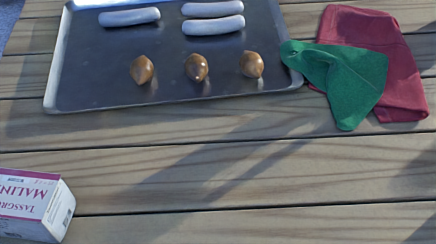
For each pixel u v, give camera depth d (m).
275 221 0.577
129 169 0.643
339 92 0.710
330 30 0.822
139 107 0.724
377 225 0.567
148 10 0.843
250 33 0.831
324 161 0.636
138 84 0.724
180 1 0.910
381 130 0.668
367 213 0.578
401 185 0.603
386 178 0.612
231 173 0.630
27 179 0.550
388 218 0.572
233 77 0.755
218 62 0.782
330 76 0.717
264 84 0.740
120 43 0.830
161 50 0.811
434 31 0.815
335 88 0.712
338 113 0.685
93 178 0.636
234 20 0.811
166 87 0.747
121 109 0.723
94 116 0.715
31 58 0.819
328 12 0.858
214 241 0.563
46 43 0.846
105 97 0.739
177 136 0.680
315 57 0.742
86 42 0.837
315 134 0.669
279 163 0.637
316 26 0.839
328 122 0.683
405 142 0.651
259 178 0.622
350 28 0.817
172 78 0.761
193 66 0.723
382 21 0.787
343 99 0.706
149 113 0.714
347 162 0.632
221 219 0.583
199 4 0.846
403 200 0.594
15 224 0.531
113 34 0.849
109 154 0.663
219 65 0.776
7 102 0.746
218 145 0.664
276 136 0.671
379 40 0.777
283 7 0.884
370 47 0.771
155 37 0.837
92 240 0.573
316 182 0.613
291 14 0.868
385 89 0.710
